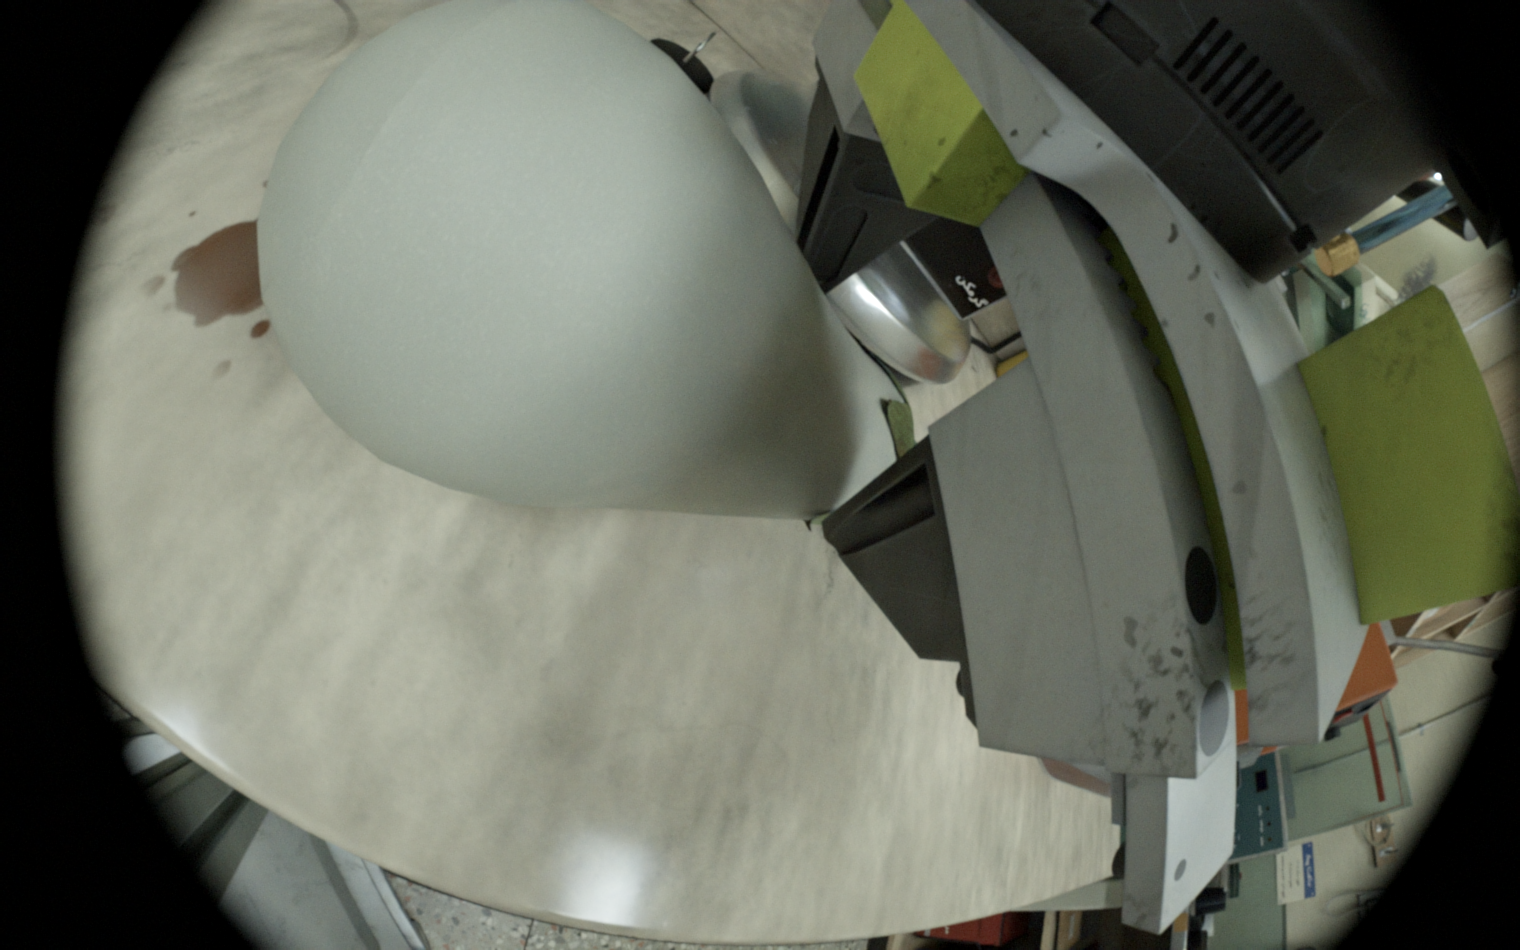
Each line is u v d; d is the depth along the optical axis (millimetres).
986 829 175
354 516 67
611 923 66
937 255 192
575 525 105
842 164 93
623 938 614
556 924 553
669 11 259
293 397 63
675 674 108
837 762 132
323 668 53
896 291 202
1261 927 570
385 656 63
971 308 205
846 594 166
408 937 310
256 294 58
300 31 65
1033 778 228
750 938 84
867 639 165
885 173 97
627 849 78
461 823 59
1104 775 370
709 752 105
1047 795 236
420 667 67
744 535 142
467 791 63
